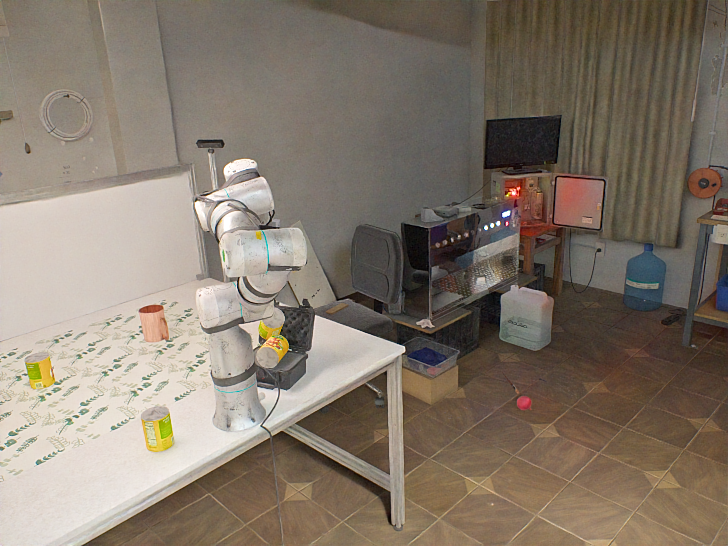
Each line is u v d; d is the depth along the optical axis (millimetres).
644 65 4211
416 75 4803
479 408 3342
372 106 4533
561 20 4536
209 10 3466
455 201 5519
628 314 4458
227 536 2508
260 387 1988
